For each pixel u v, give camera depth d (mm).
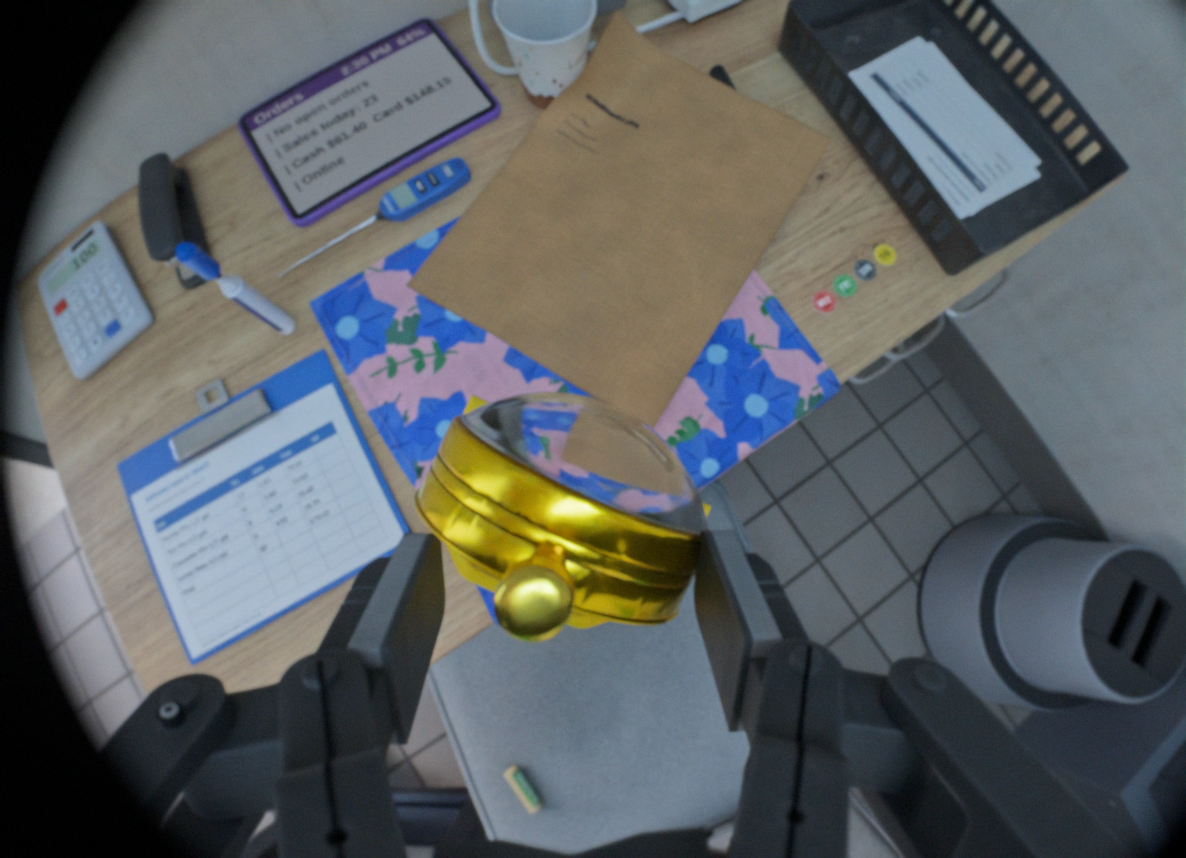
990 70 669
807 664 86
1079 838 60
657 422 531
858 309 578
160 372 499
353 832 53
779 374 553
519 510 110
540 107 596
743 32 650
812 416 1326
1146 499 1030
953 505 1306
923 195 565
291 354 516
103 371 494
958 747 74
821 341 566
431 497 121
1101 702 1081
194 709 68
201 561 462
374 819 54
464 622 477
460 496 115
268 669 452
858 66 649
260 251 536
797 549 1251
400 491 497
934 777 90
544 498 110
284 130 557
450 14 622
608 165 579
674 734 721
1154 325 841
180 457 474
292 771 63
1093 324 944
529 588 88
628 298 551
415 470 501
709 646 119
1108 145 590
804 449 1305
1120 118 714
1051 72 605
